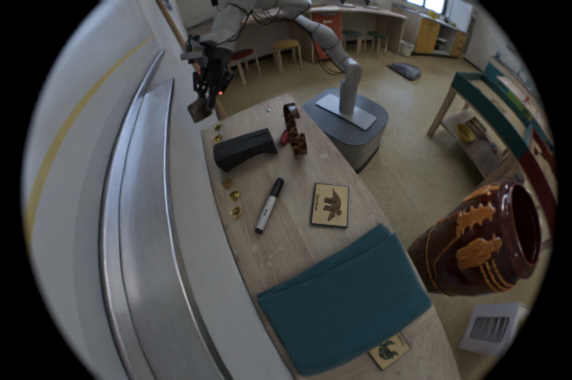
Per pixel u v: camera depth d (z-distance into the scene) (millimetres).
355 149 913
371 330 257
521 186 241
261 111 585
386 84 1606
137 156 111
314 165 464
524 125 532
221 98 1720
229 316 217
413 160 1148
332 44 587
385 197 1052
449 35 1801
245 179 467
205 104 381
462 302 652
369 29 2042
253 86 1746
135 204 90
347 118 957
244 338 211
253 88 1725
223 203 444
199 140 534
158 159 104
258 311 324
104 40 73
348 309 292
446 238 477
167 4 469
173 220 88
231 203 441
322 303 304
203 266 233
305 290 318
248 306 305
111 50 91
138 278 69
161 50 283
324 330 278
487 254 273
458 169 1069
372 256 331
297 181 449
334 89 1115
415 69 1615
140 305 62
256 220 416
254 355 198
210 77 348
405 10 1483
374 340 237
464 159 1102
